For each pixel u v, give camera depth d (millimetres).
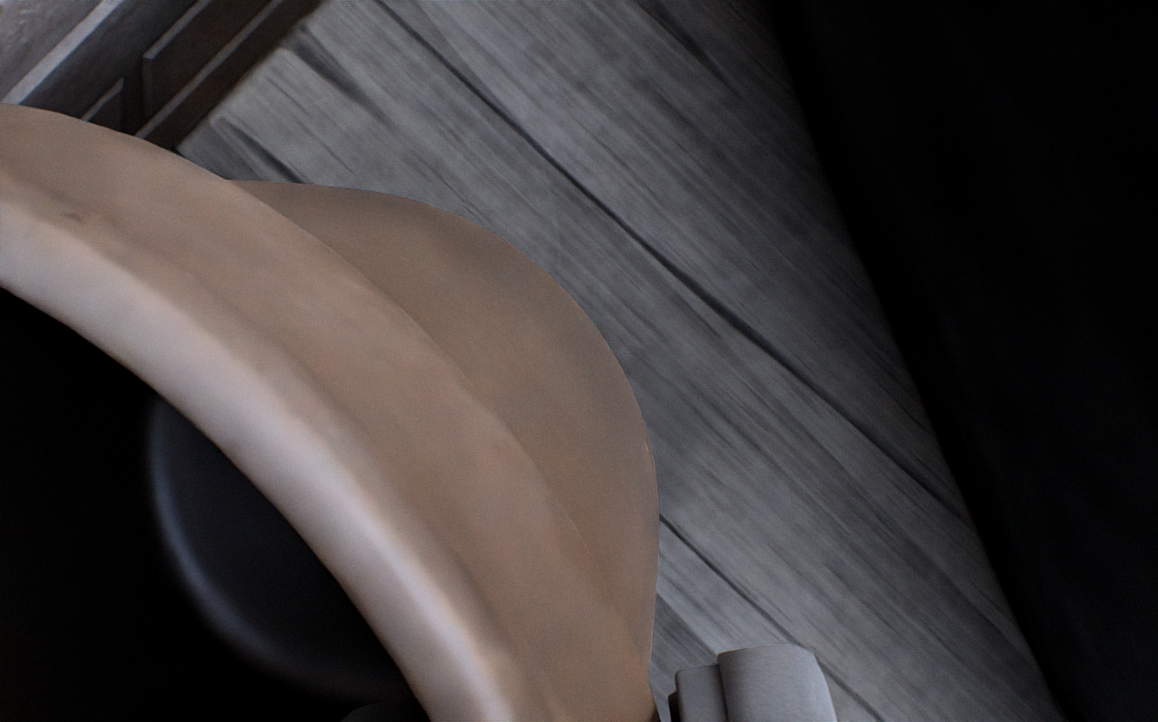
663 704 490
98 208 144
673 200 503
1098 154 354
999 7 371
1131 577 405
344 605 249
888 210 457
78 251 139
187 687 249
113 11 533
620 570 192
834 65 455
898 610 501
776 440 501
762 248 505
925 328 468
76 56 538
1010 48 373
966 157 403
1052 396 405
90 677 242
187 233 147
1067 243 377
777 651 162
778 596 497
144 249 141
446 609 138
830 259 508
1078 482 410
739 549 497
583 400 205
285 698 252
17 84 523
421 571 138
